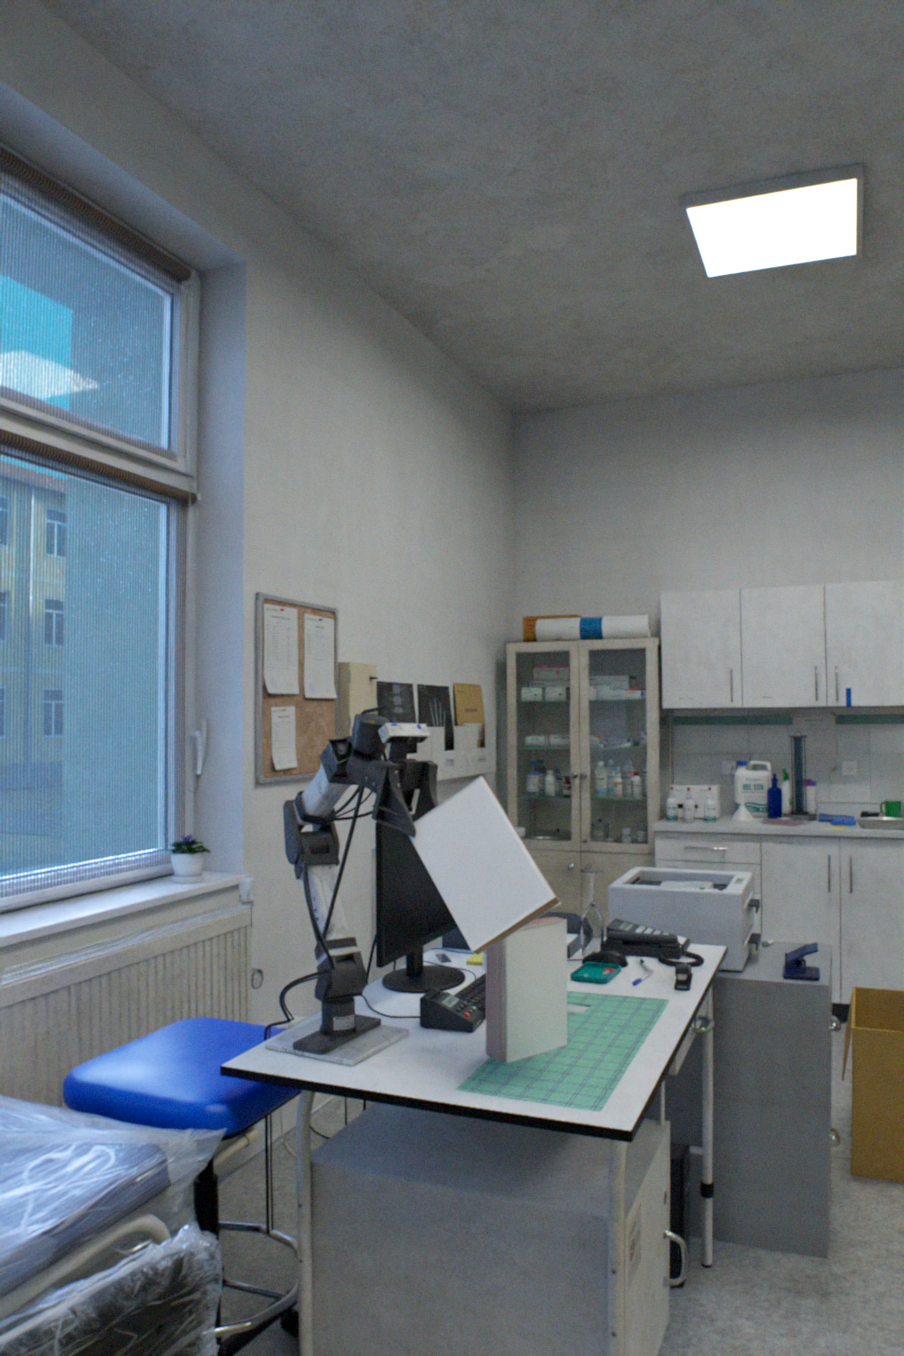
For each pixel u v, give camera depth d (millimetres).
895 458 4782
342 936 1758
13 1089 1974
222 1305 2215
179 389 3019
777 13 2313
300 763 3307
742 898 2558
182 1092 1677
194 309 3084
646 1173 1604
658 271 3758
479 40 2428
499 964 1654
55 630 2498
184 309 3045
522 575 5527
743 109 2712
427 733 1623
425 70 2548
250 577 3071
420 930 2114
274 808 3172
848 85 2588
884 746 4752
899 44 2410
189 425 3055
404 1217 1590
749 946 2708
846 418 4878
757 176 3066
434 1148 1712
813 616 4601
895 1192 2716
